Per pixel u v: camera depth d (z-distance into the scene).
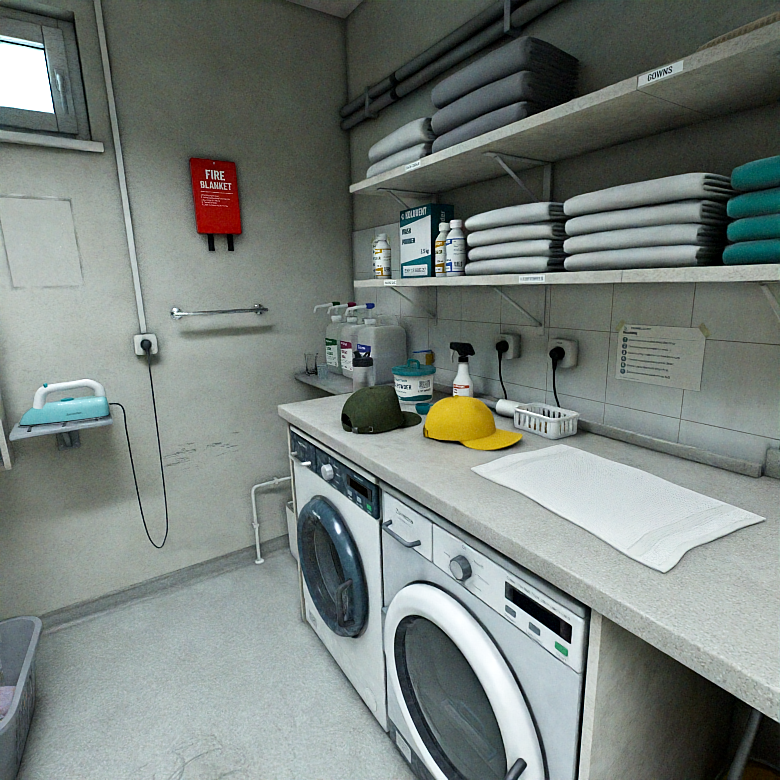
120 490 1.953
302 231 2.199
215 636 1.839
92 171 1.723
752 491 0.931
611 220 0.994
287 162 2.108
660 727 0.893
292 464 1.755
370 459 1.164
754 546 0.744
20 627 1.574
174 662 1.717
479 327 1.682
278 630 1.862
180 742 1.414
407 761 1.313
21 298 1.671
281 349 2.239
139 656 1.750
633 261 0.963
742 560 0.709
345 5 2.040
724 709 1.095
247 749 1.387
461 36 1.516
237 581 2.179
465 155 1.246
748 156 0.969
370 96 1.985
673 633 0.573
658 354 1.167
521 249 1.204
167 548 2.099
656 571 0.688
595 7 1.188
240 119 1.970
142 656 1.750
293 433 1.693
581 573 0.689
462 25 1.505
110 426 1.893
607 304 1.262
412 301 1.805
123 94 1.736
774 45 0.688
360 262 2.310
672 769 0.968
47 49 1.638
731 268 0.756
